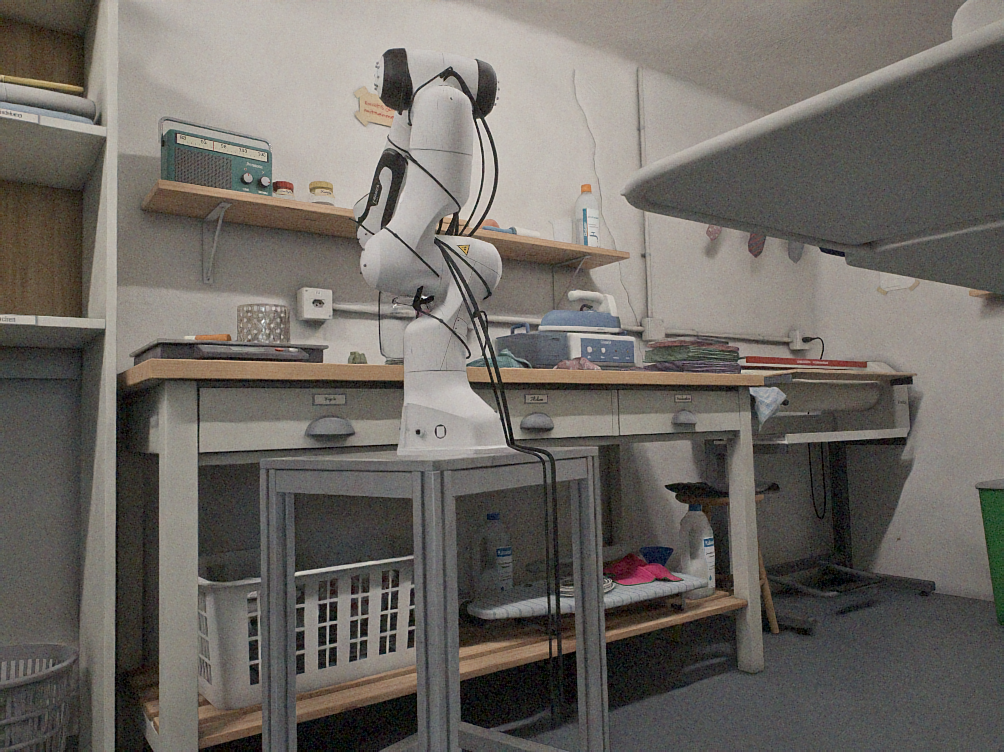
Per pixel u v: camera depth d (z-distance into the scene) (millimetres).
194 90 1959
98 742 1437
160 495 1331
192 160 1792
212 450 1349
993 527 2611
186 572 1309
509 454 1152
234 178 1856
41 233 1722
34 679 1385
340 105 2198
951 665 2207
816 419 3261
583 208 2565
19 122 1383
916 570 3180
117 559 1709
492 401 1713
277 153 2077
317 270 2122
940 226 428
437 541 1008
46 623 1684
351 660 1627
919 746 1675
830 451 3391
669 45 2787
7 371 1653
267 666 1214
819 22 2658
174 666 1287
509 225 2526
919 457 3175
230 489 1938
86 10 1689
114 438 1429
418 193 1255
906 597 3044
